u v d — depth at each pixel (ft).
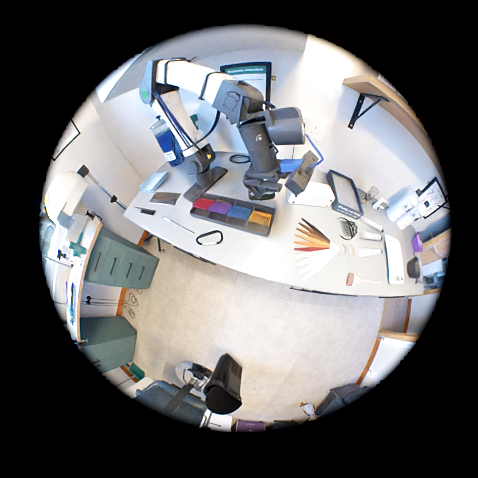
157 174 1.499
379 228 0.920
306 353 2.150
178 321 2.846
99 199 1.799
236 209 1.047
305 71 0.355
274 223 1.081
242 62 0.403
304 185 0.549
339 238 0.978
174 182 1.437
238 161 1.550
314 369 1.695
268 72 0.473
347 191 1.129
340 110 0.584
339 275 0.819
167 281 3.494
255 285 3.448
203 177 1.163
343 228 1.024
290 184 0.571
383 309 2.129
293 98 0.711
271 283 3.450
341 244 0.948
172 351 2.211
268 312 3.031
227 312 3.074
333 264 0.871
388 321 1.679
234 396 0.749
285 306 3.078
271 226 0.990
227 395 0.738
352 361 1.364
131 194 3.076
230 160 1.559
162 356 2.002
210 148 0.942
